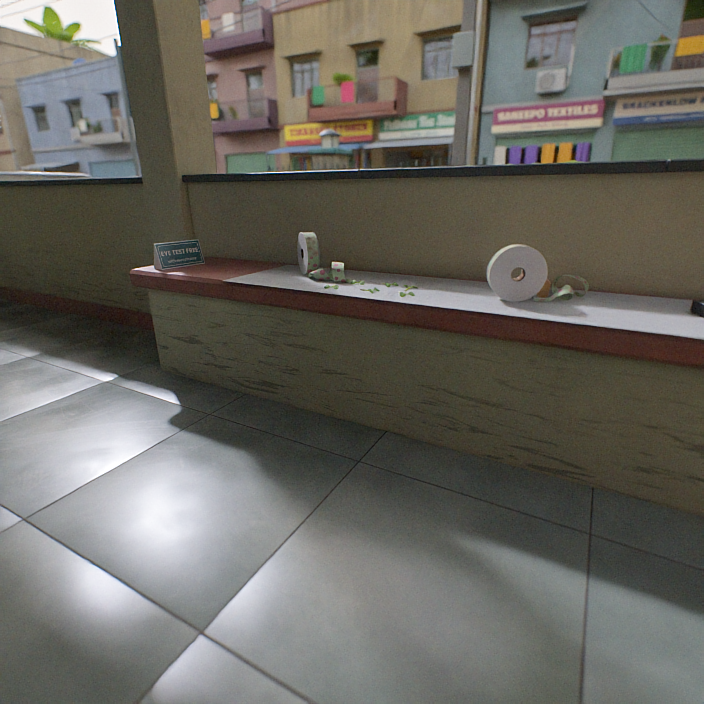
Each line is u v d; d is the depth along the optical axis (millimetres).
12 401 1654
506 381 1180
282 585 874
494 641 763
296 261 1857
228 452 1321
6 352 2161
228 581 884
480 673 713
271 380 1613
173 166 1964
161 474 1220
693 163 1123
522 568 909
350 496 1127
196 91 1985
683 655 738
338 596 850
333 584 876
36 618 810
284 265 1814
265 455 1304
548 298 1209
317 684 698
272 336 1544
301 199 1752
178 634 779
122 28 1864
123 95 8498
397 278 1526
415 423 1364
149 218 2144
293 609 824
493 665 724
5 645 762
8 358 2083
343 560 932
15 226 2859
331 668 722
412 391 1333
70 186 2449
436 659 734
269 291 1422
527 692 685
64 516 1065
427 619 803
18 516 1067
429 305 1167
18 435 1422
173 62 1862
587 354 1061
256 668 724
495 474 1209
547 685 695
